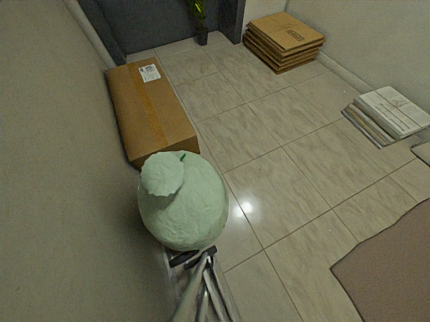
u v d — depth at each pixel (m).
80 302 0.236
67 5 0.811
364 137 0.924
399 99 0.872
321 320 0.568
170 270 0.597
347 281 0.610
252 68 1.240
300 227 0.712
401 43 0.842
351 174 0.821
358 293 0.593
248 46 1.355
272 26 1.187
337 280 0.620
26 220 0.214
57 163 0.309
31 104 0.310
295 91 1.113
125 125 0.748
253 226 0.716
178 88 1.152
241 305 0.591
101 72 0.910
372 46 0.949
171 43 1.429
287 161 0.862
